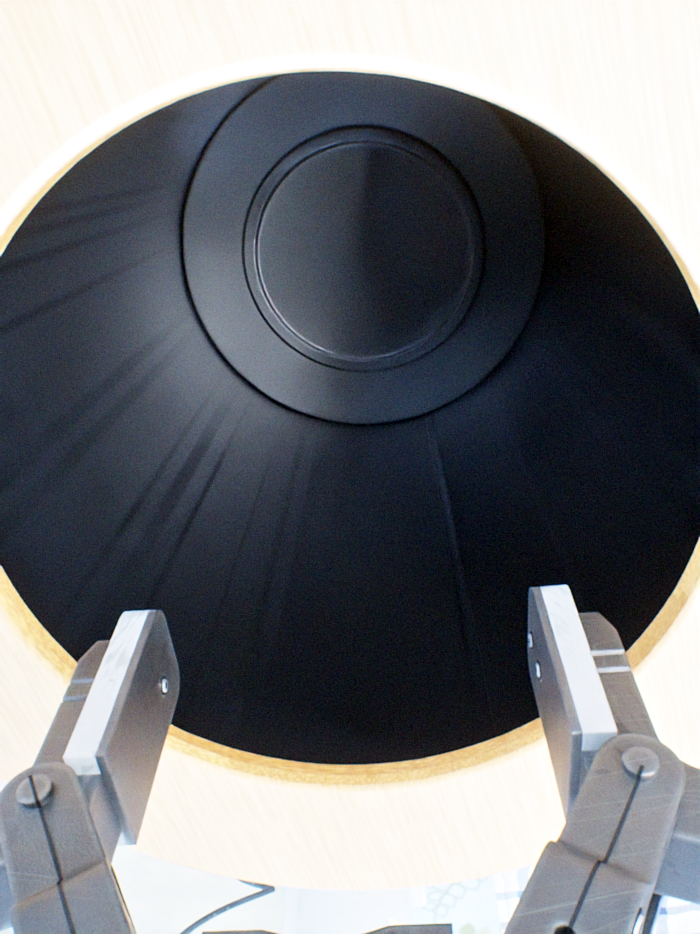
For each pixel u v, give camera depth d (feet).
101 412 1.090
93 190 1.005
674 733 0.646
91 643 0.867
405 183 1.403
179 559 1.064
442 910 2.214
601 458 1.062
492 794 0.680
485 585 1.069
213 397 1.424
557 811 0.686
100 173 0.999
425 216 1.425
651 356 0.996
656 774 0.356
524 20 0.442
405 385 1.556
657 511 0.902
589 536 0.997
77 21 0.449
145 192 1.206
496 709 0.885
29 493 0.895
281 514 1.269
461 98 1.344
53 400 0.982
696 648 0.612
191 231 1.448
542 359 1.375
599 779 0.359
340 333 1.517
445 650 0.995
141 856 5.826
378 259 1.458
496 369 1.538
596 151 0.469
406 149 1.376
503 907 2.199
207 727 0.871
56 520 0.922
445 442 1.453
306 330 1.517
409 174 1.397
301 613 1.077
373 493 1.364
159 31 0.450
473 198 1.407
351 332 1.516
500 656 0.949
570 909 0.293
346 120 1.364
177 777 0.683
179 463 1.213
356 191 1.411
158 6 0.445
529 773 0.669
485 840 0.702
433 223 1.429
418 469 1.407
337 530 1.263
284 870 0.726
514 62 0.451
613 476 1.017
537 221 1.422
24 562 0.848
